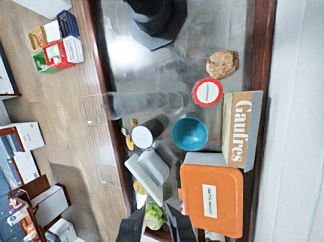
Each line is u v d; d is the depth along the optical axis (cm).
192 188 35.2
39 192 261.3
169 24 35.7
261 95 24.1
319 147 15.5
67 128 220.4
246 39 30.7
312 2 15.9
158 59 40.4
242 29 30.5
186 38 35.7
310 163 16.8
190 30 34.8
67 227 305.0
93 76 166.3
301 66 17.9
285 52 21.0
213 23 32.4
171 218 16.4
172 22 35.3
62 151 247.3
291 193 20.6
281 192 23.2
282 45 21.7
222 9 31.0
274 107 24.6
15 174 273.2
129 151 56.0
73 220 312.6
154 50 40.1
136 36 40.3
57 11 155.9
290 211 21.0
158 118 45.9
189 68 37.5
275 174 24.9
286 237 22.2
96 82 166.9
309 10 16.3
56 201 263.6
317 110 15.6
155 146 49.7
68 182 271.0
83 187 251.5
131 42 42.5
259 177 31.8
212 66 33.5
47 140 259.4
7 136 221.7
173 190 51.9
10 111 292.7
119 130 54.7
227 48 32.6
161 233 59.1
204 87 26.9
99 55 45.0
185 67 37.8
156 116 46.0
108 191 221.0
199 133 40.3
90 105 182.8
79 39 159.5
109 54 47.1
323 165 15.2
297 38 18.4
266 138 27.9
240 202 30.5
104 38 46.1
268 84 26.2
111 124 50.8
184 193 36.4
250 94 25.0
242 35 30.8
